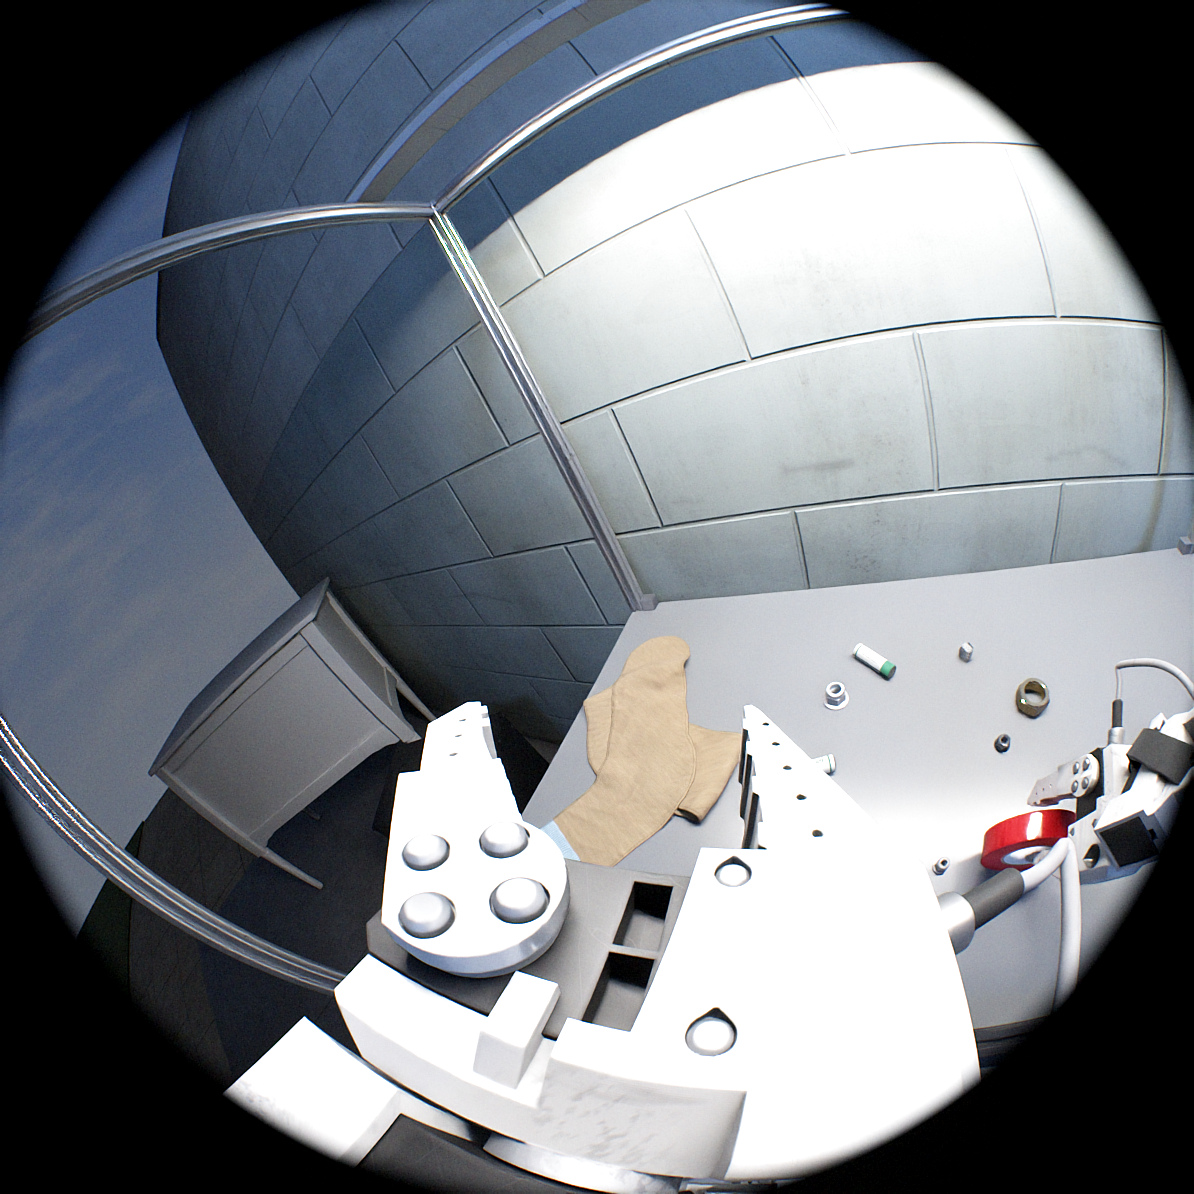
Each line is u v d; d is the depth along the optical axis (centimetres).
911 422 34.4
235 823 95.6
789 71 12.9
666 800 32.4
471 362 56.1
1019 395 24.1
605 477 60.3
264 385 86.0
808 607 44.0
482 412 62.0
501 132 28.3
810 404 39.7
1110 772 6.1
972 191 13.2
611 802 35.0
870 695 31.0
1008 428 27.2
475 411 62.4
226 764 93.4
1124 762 5.5
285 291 59.0
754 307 35.4
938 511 38.5
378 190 22.7
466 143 30.2
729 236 30.9
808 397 39.3
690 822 30.2
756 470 48.6
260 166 34.2
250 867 138.0
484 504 76.5
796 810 5.3
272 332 69.7
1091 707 14.7
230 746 94.1
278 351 73.5
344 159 33.6
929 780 21.9
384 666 163.9
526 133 21.9
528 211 36.4
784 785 6.1
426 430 70.2
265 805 102.7
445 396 62.8
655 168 27.9
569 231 37.0
